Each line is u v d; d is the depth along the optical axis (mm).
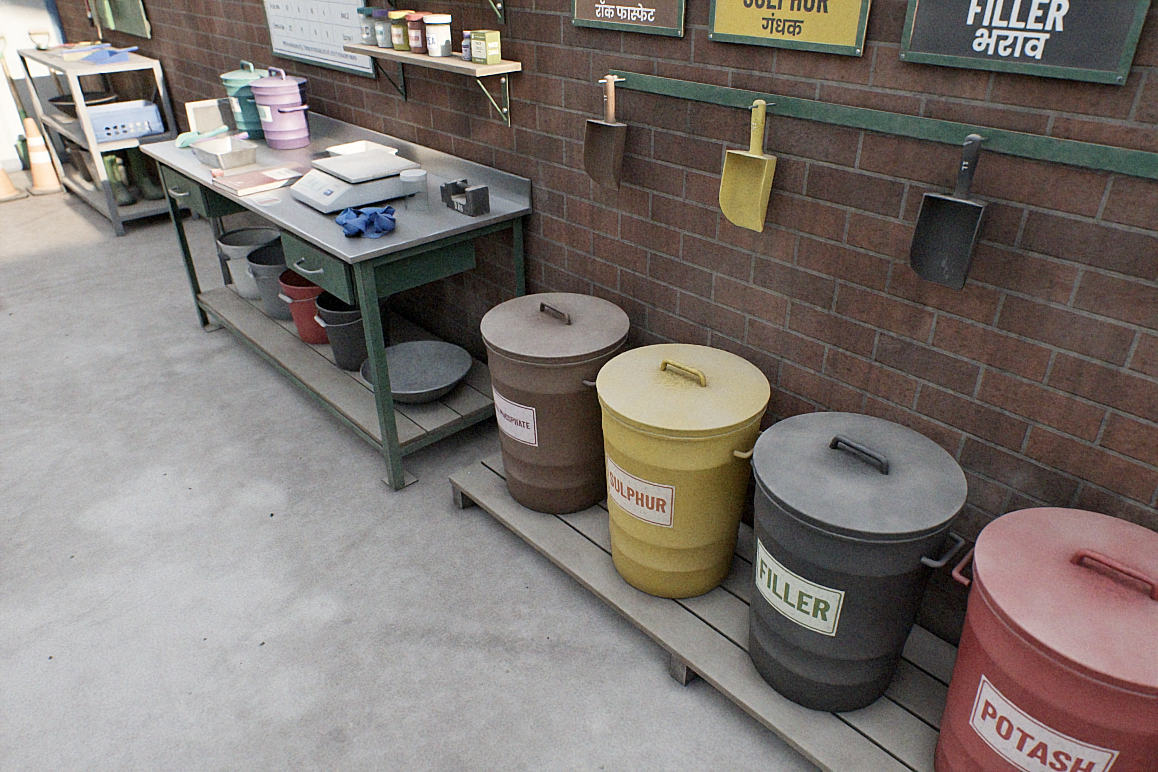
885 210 1710
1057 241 1480
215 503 2653
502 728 1898
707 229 2095
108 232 5051
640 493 1942
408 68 2870
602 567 2213
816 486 1580
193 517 2591
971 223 1548
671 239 2203
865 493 1556
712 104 1946
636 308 2409
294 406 3188
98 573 2369
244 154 3068
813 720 1782
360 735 1885
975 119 1512
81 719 1931
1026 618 1285
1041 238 1499
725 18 1820
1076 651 1227
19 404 3222
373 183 2588
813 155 1791
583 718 1920
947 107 1542
